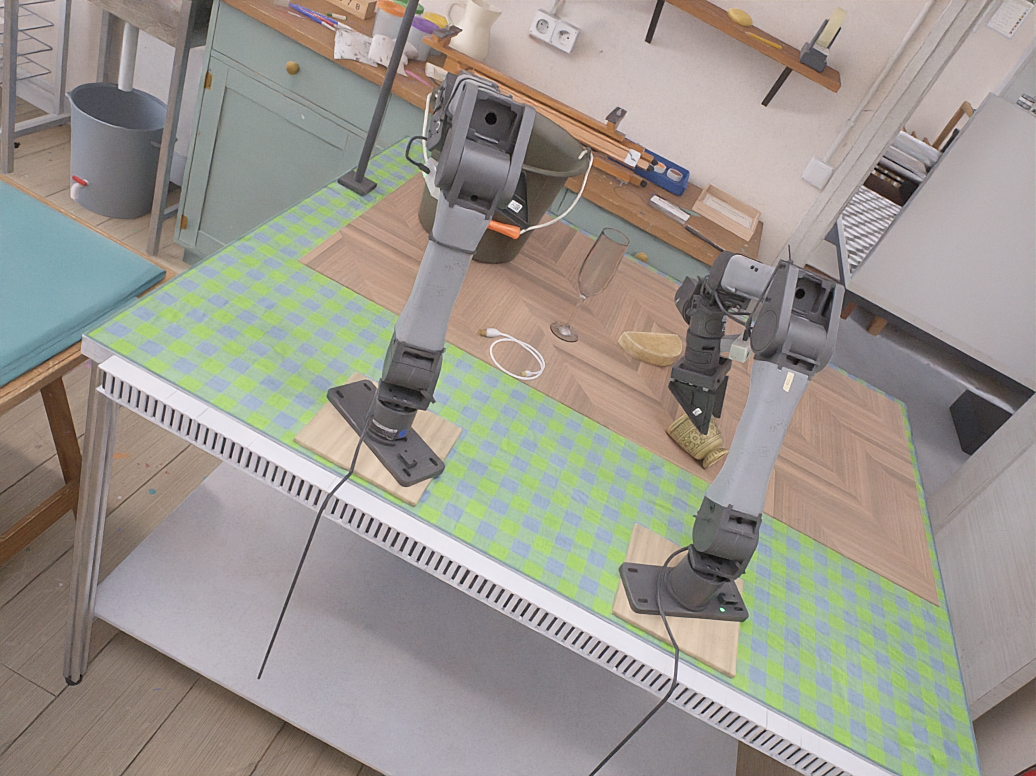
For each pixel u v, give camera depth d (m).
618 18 2.253
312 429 1.064
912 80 2.097
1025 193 2.340
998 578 2.149
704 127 2.328
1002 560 2.176
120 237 2.621
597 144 2.084
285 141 2.282
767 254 2.456
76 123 2.492
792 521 1.351
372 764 1.445
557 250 1.761
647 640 1.033
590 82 2.363
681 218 2.109
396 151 1.819
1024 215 2.370
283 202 2.385
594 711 1.714
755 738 1.028
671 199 2.236
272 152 2.313
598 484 1.227
